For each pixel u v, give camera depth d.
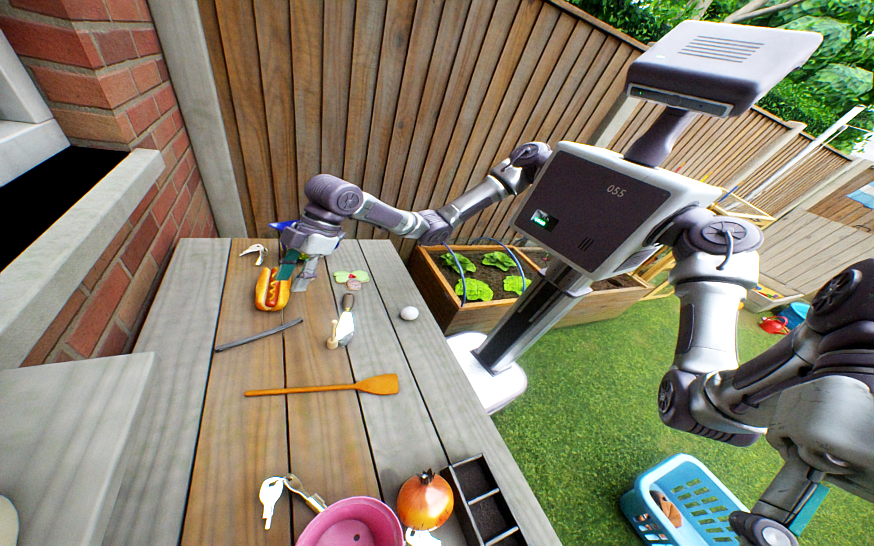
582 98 1.412
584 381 1.715
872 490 0.131
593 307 1.977
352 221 1.518
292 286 0.530
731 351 0.407
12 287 0.297
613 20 1.508
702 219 0.487
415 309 0.717
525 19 1.075
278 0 0.835
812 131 3.048
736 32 0.419
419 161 1.380
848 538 1.318
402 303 0.776
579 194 0.599
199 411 0.455
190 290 0.642
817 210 3.346
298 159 1.184
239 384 0.503
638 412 1.622
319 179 0.478
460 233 1.866
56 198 0.426
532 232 0.711
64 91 0.506
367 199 0.525
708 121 1.833
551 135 1.513
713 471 1.432
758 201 3.060
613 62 1.318
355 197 0.492
